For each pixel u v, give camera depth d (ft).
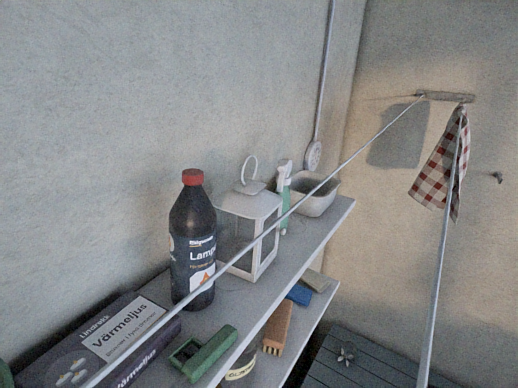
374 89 4.842
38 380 1.371
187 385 1.486
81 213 1.593
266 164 3.167
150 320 1.681
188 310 1.873
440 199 3.342
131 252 1.938
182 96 1.985
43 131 1.352
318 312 3.315
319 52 3.609
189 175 1.664
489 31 3.964
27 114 1.286
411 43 4.429
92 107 1.509
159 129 1.892
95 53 1.459
